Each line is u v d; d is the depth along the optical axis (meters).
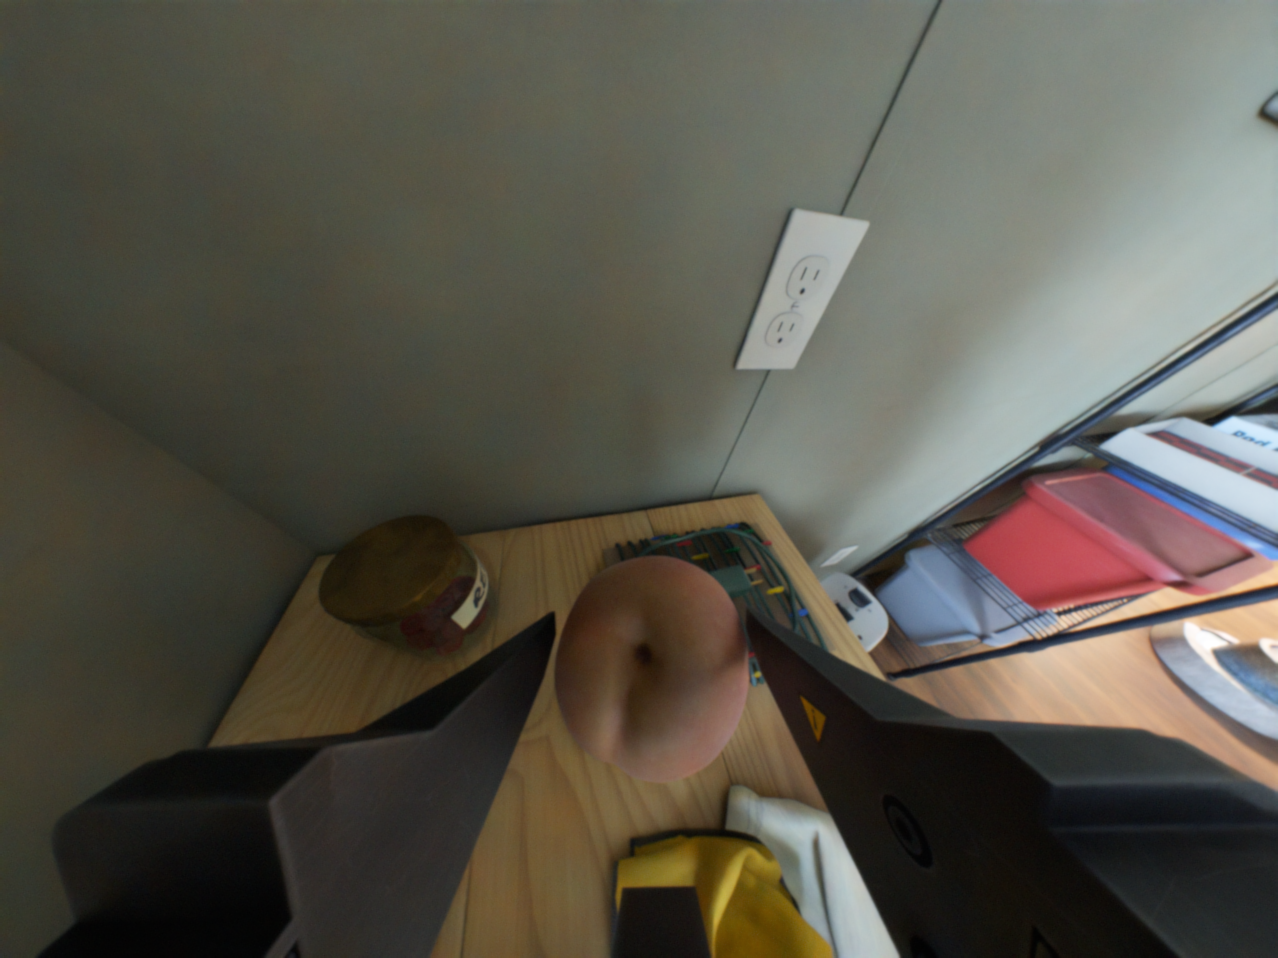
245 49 0.107
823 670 0.070
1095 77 0.179
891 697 0.061
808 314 0.242
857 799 0.060
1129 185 0.237
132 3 0.097
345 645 0.244
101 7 0.096
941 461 0.551
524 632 0.095
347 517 0.280
